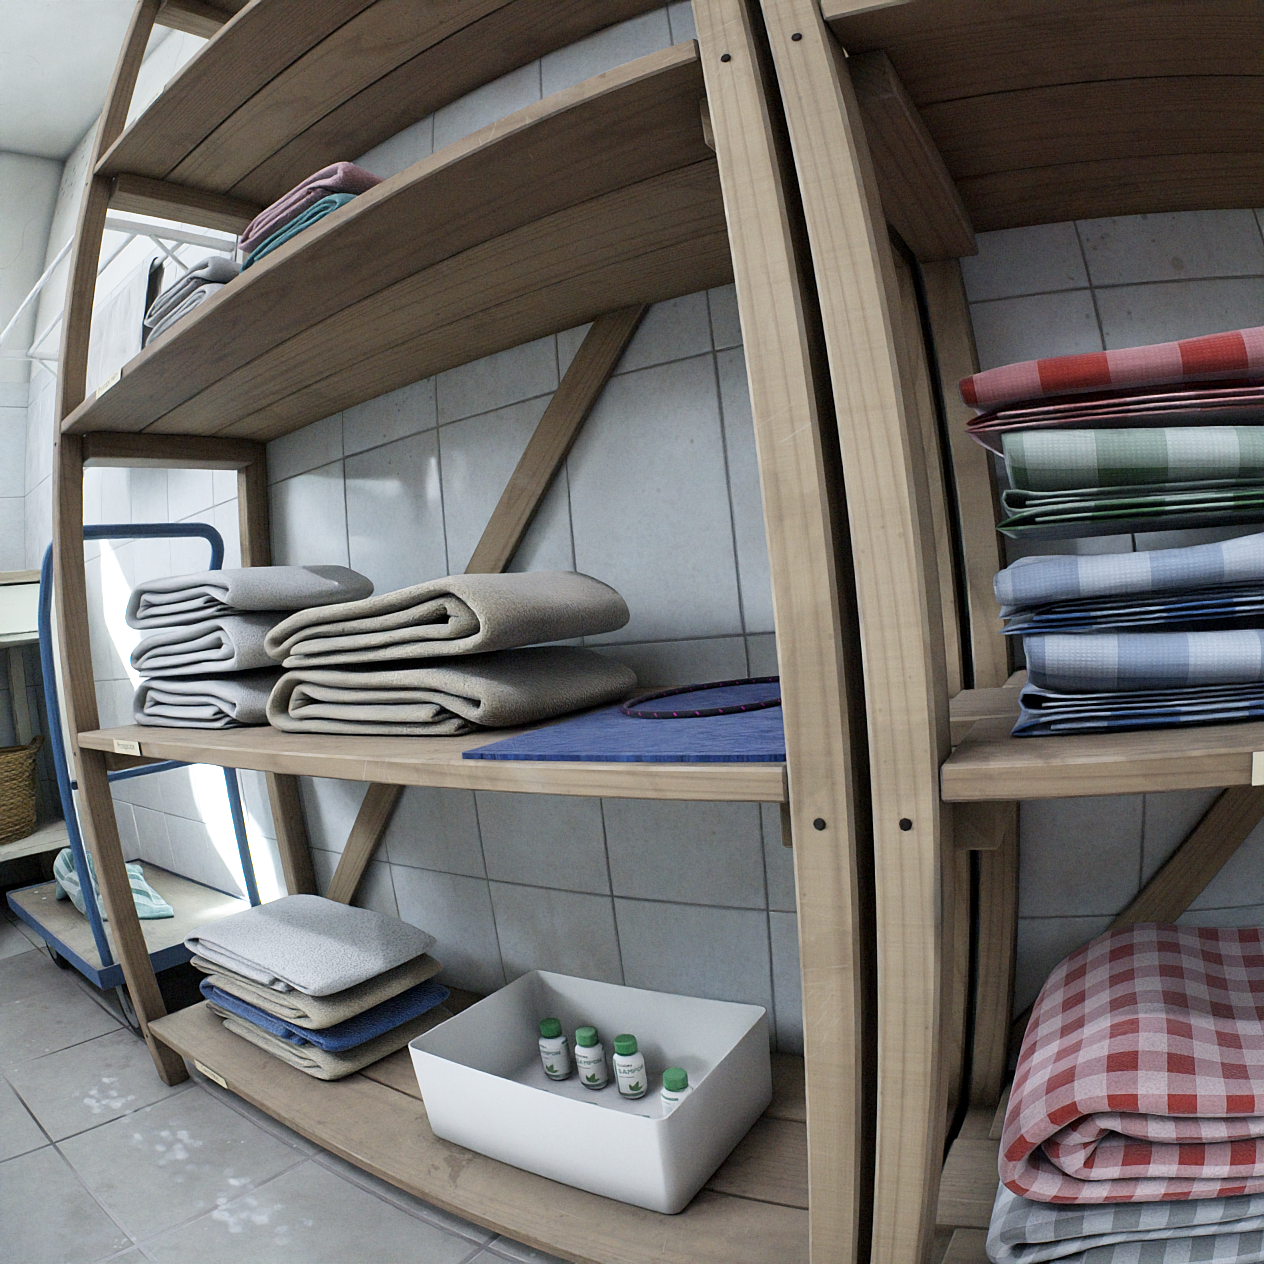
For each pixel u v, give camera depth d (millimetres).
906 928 404
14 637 1569
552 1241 568
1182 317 629
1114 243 651
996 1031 722
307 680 761
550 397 975
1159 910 665
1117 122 462
